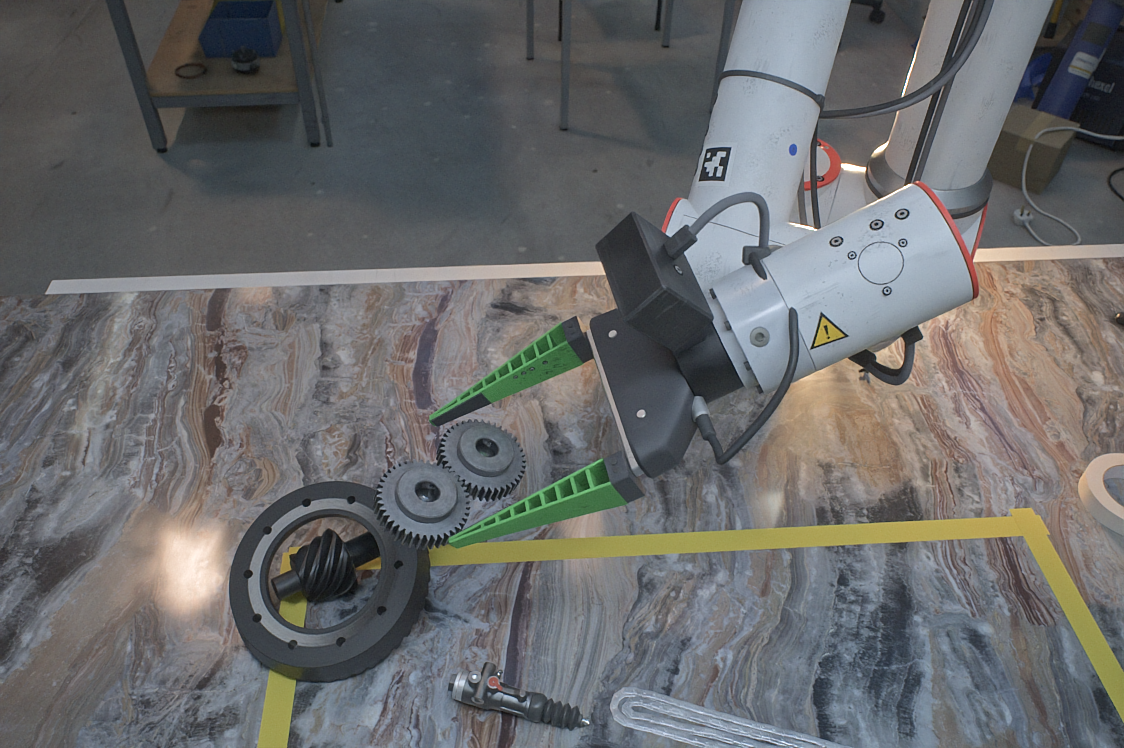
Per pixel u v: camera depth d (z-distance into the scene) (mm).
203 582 811
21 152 3028
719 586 816
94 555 830
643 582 818
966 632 787
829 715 732
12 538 841
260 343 1037
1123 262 1173
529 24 3476
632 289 501
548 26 3801
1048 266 1164
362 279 1128
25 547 835
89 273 2573
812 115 658
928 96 723
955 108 788
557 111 3284
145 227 2736
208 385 988
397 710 729
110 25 3742
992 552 847
